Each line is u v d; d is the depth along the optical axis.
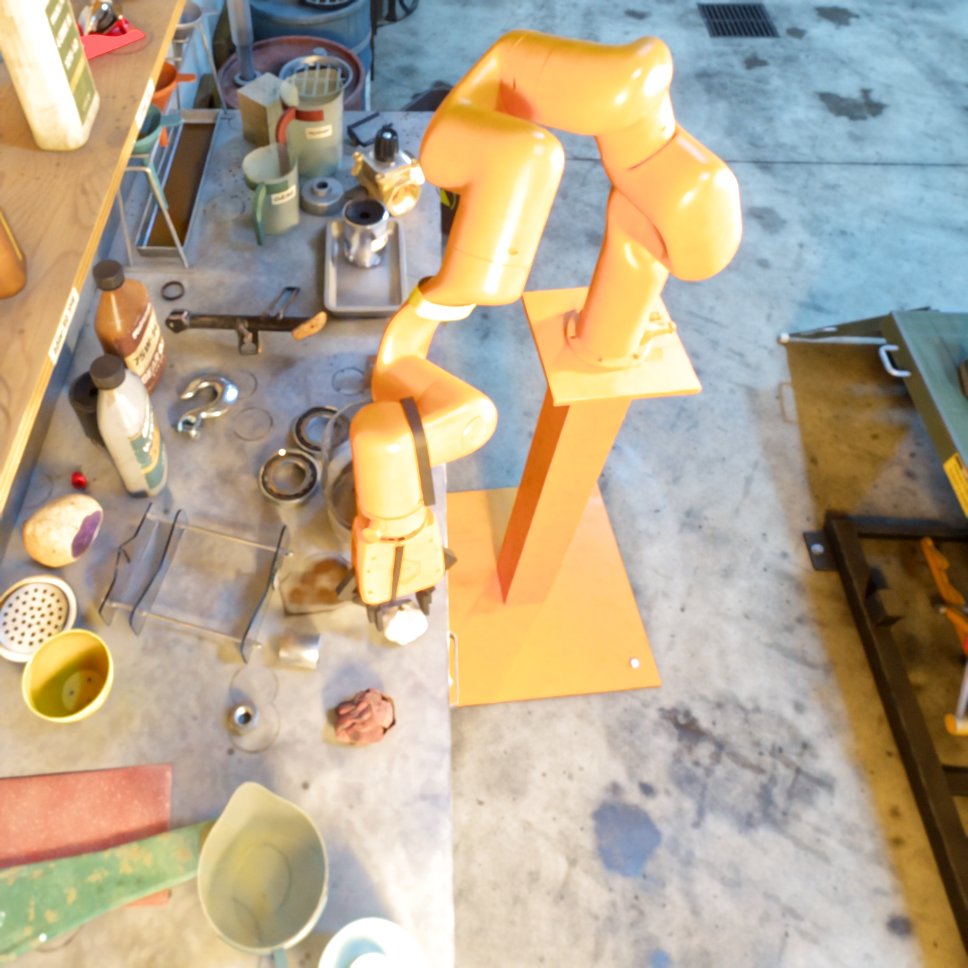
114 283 1.084
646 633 1.894
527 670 1.838
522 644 1.874
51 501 1.077
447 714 0.943
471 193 0.756
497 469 2.181
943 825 1.582
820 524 2.053
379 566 0.879
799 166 2.928
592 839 1.638
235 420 1.210
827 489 2.114
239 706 0.939
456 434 0.805
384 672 0.975
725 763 1.718
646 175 0.888
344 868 0.850
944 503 2.080
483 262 0.758
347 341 1.300
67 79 0.865
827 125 3.073
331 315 1.336
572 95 0.760
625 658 1.848
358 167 1.493
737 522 2.063
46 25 0.812
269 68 1.982
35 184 0.884
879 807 1.659
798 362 2.376
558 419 1.363
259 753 0.922
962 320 1.744
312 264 1.412
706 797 1.679
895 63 3.316
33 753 0.929
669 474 2.156
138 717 0.951
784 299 2.531
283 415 1.214
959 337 1.716
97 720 0.950
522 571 1.785
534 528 1.624
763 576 1.972
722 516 2.075
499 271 0.759
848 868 1.595
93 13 1.014
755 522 2.062
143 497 1.133
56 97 0.864
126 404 1.003
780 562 1.993
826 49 3.395
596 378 1.196
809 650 1.859
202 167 1.582
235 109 1.856
